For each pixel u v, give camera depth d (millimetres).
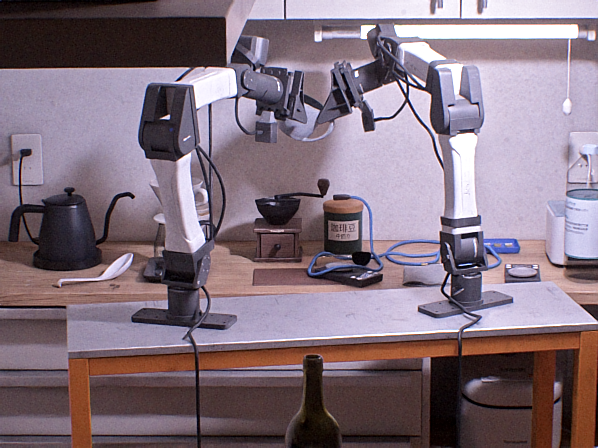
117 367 2967
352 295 3286
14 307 3431
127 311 3186
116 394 3501
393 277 3516
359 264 3608
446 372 3906
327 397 3495
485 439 3561
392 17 3396
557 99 3749
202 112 3769
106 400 3504
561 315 3138
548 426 3417
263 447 3488
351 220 3687
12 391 3503
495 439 3553
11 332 3470
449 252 3160
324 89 3752
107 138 3788
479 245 3172
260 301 3248
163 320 3094
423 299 3254
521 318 3121
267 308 3200
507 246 3752
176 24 1411
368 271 3500
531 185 3799
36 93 3765
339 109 3394
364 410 3501
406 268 3560
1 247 3796
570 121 3761
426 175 3797
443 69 3121
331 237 3702
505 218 3819
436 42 3722
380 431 3512
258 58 3225
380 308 3194
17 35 1415
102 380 3457
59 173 3810
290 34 3723
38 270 3592
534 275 3462
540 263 3621
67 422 3518
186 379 3454
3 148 3797
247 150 3789
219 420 3511
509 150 3780
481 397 3543
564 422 3874
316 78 3746
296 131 3419
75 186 3816
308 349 3015
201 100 3046
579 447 3147
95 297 3417
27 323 3465
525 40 3718
